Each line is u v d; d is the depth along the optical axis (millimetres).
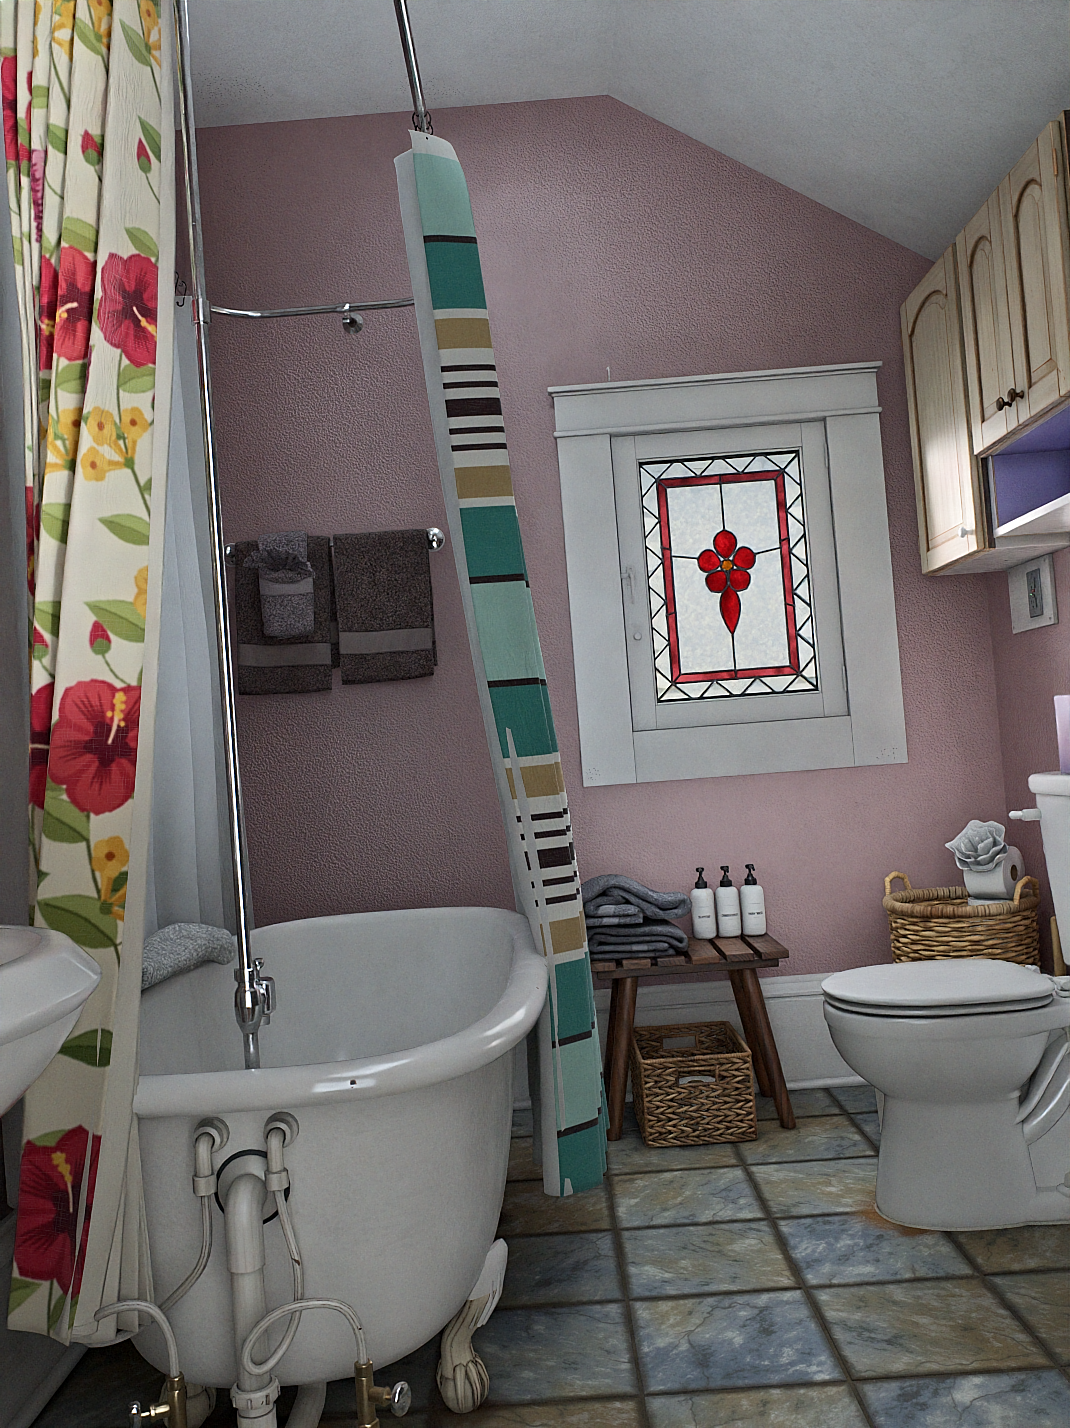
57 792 1431
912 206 3151
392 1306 1518
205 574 2971
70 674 1437
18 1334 1856
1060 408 2355
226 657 1529
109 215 1466
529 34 3064
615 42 3120
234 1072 1447
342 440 3359
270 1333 1495
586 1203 2559
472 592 2202
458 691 3337
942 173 2956
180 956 2176
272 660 3270
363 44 3053
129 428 1498
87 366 1442
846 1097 3156
